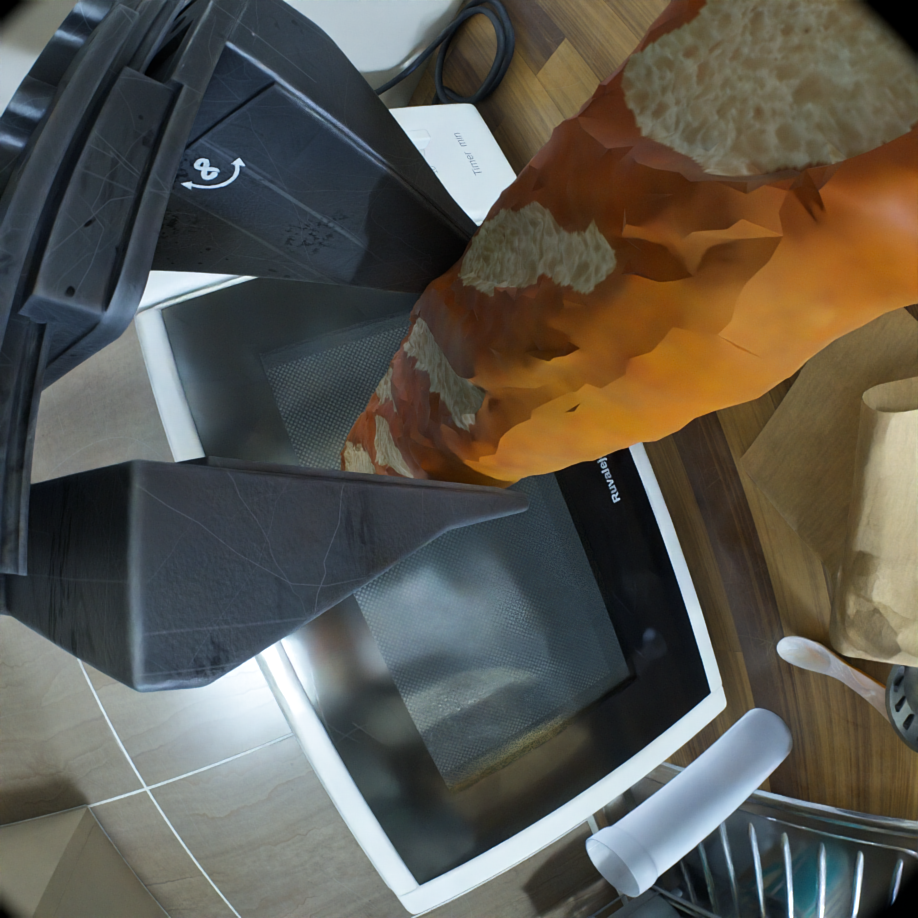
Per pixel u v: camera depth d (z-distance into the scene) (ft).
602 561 1.025
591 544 1.023
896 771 0.700
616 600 1.023
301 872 1.679
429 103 1.344
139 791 1.551
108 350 1.784
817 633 0.872
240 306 0.878
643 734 0.999
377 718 0.842
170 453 1.816
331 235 0.321
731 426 0.943
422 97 1.358
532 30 0.920
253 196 0.279
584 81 0.889
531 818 0.894
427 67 1.276
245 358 0.868
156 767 1.594
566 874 2.017
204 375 0.841
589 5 0.769
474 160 1.082
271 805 1.707
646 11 0.682
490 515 0.314
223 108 0.212
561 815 0.915
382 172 0.264
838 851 0.863
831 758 0.871
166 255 0.331
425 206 0.293
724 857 1.293
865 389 0.650
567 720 0.978
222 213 0.292
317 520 0.207
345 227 0.313
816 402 0.734
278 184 0.270
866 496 0.544
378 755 0.831
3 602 0.228
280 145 0.240
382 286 0.382
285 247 0.332
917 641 0.530
